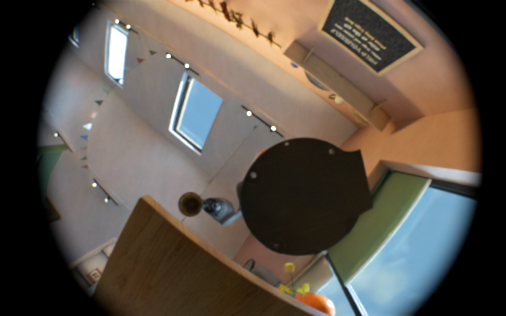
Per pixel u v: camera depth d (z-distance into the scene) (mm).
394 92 1396
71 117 3843
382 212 1348
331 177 311
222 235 4045
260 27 1950
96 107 4256
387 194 1434
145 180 3983
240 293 304
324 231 317
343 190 311
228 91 3148
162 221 304
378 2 794
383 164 1637
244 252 3516
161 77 3693
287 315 302
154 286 314
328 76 1771
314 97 2724
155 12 2923
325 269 1470
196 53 3092
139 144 4306
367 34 1064
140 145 4305
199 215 4079
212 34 2798
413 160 1182
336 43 1370
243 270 317
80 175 3403
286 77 2736
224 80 3168
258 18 1791
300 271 1712
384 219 1275
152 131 4592
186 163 4544
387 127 1860
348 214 313
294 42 1770
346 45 1320
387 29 907
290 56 1781
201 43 2954
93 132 3949
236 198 4581
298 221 318
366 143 2118
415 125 1388
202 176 4539
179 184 4242
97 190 3374
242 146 3763
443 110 1081
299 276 1686
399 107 1511
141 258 312
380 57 1165
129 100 4562
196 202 567
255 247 3166
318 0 1084
